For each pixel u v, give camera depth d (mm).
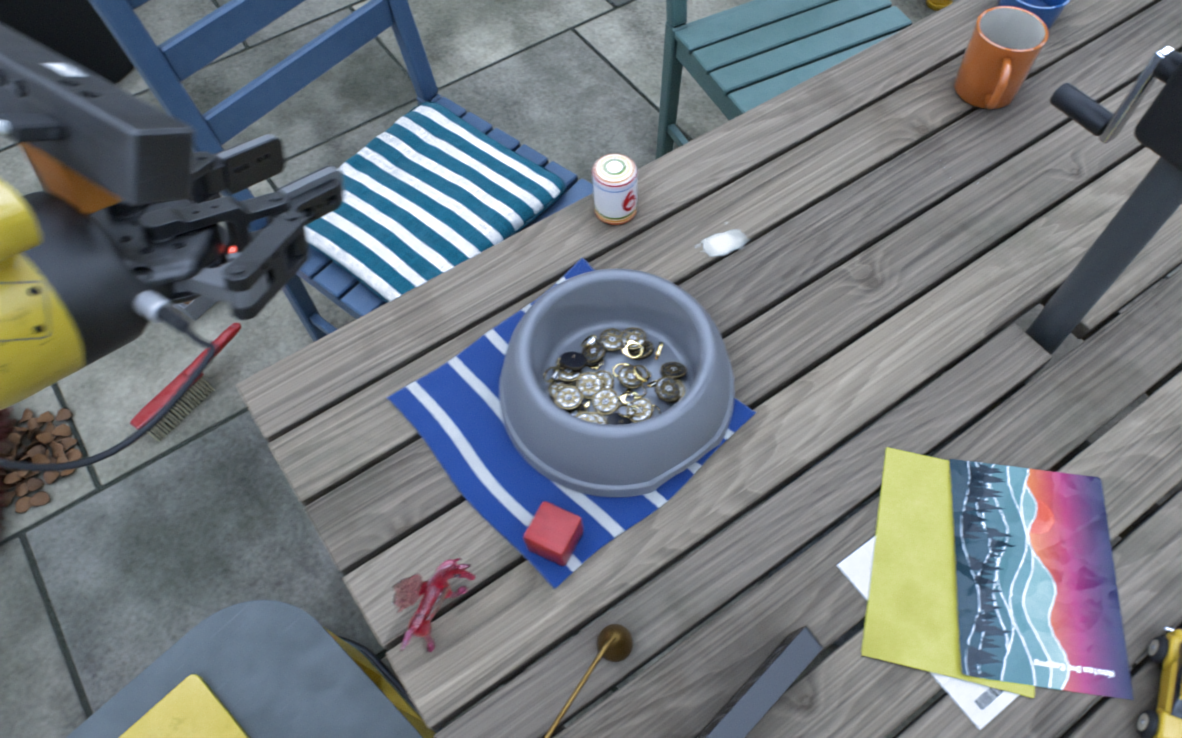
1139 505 795
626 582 761
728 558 771
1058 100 735
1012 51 978
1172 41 1127
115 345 366
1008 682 713
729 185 999
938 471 813
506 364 801
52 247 333
